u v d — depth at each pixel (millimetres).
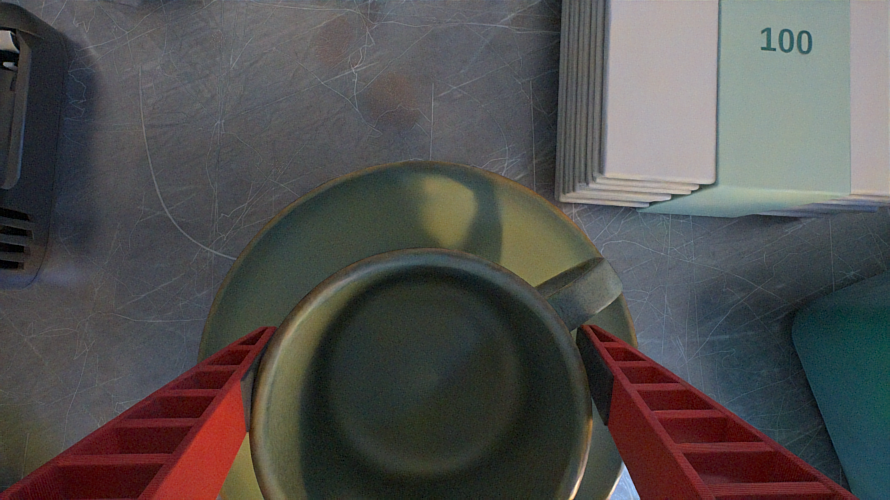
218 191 188
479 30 199
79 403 179
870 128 147
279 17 194
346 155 192
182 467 90
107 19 189
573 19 183
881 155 147
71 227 183
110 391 180
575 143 170
